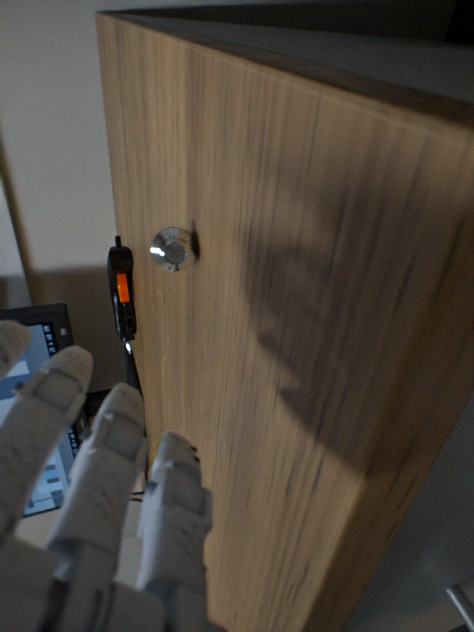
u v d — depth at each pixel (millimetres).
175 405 405
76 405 107
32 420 93
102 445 101
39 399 104
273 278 148
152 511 100
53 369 117
